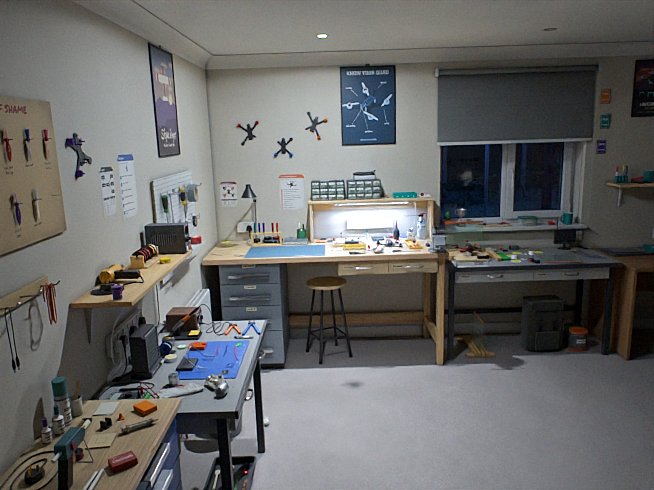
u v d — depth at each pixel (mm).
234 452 3106
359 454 3048
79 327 2049
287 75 4341
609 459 2926
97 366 2194
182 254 2737
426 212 4570
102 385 2236
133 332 2473
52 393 1837
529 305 4290
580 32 3716
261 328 2855
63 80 1981
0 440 1544
